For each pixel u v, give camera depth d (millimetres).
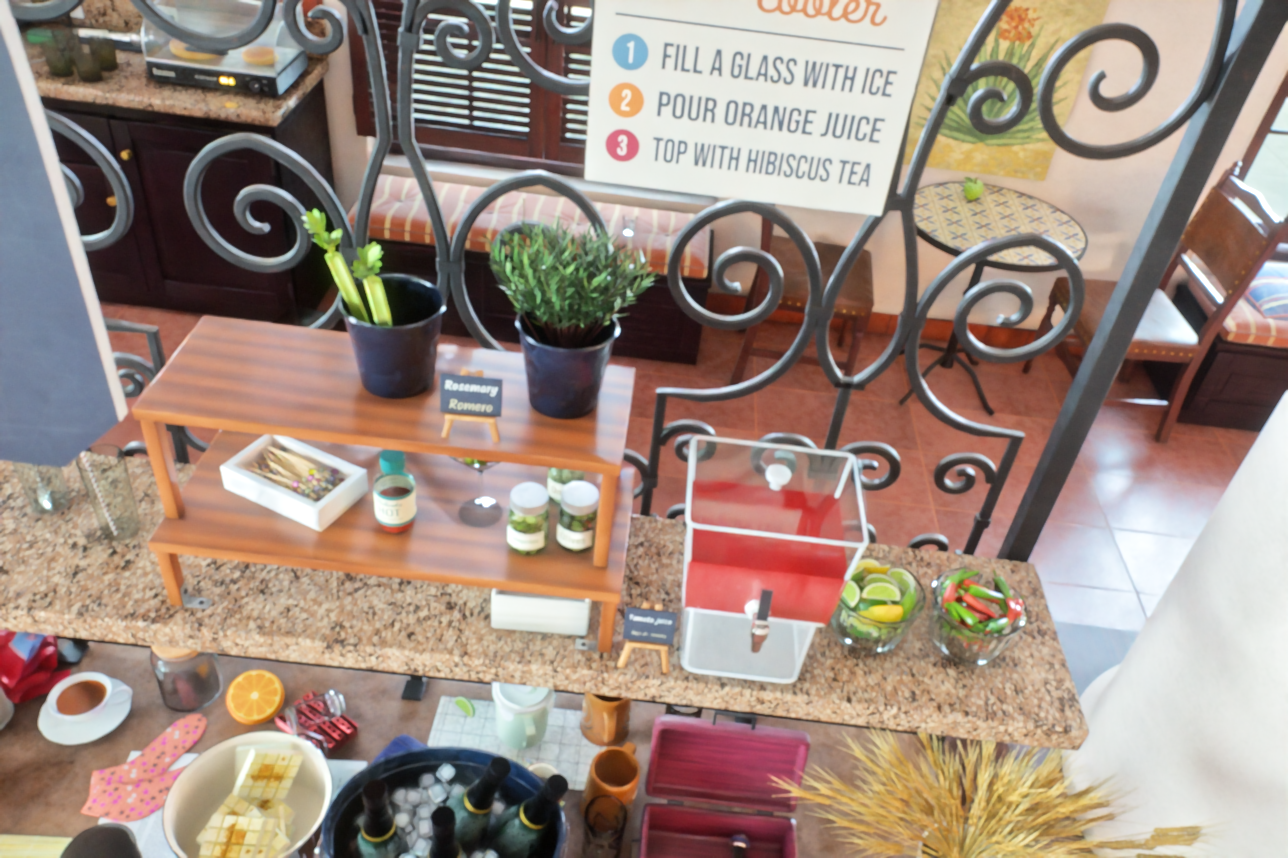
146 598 1540
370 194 1462
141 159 3635
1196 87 1308
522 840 1603
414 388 1426
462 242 1500
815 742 2072
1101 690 2319
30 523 1634
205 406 1375
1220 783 1806
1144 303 1481
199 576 1583
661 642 1497
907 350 1569
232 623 1520
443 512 1550
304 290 4029
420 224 3867
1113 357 1540
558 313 1344
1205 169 1354
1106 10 3611
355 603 1572
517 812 1607
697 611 1433
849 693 1534
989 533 3548
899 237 4231
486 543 1508
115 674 2033
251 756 1733
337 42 1333
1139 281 1460
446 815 1484
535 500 1447
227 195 3695
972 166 3988
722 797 1843
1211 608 1800
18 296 590
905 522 3547
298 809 1848
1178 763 1884
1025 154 3946
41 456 665
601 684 1528
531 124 3988
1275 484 1667
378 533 1503
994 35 3684
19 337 608
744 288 4421
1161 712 1925
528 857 1629
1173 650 1905
